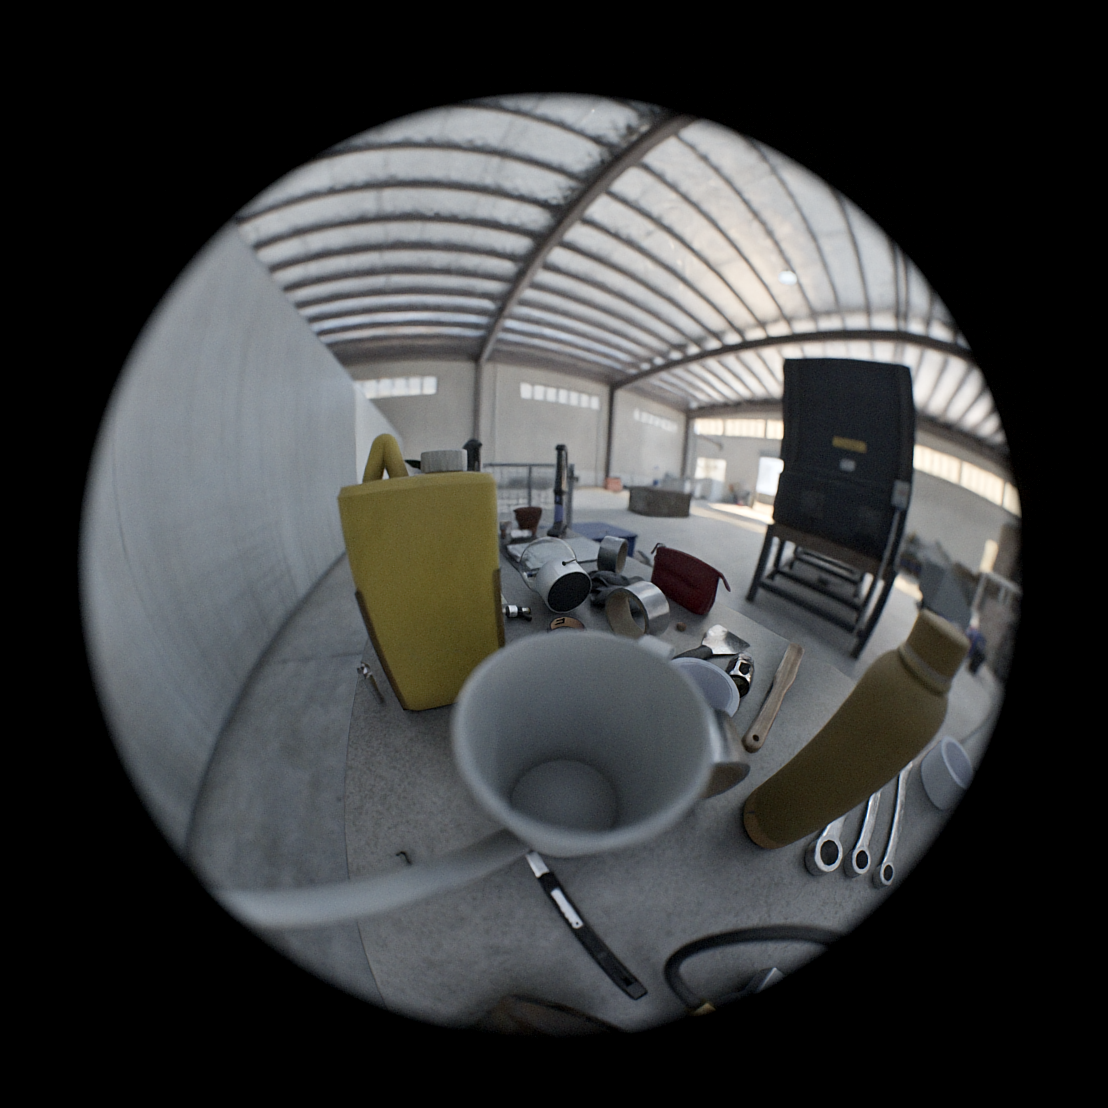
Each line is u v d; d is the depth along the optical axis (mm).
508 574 605
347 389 2858
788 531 1686
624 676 142
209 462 530
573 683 157
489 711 119
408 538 173
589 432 15772
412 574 184
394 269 3410
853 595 2067
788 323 3915
